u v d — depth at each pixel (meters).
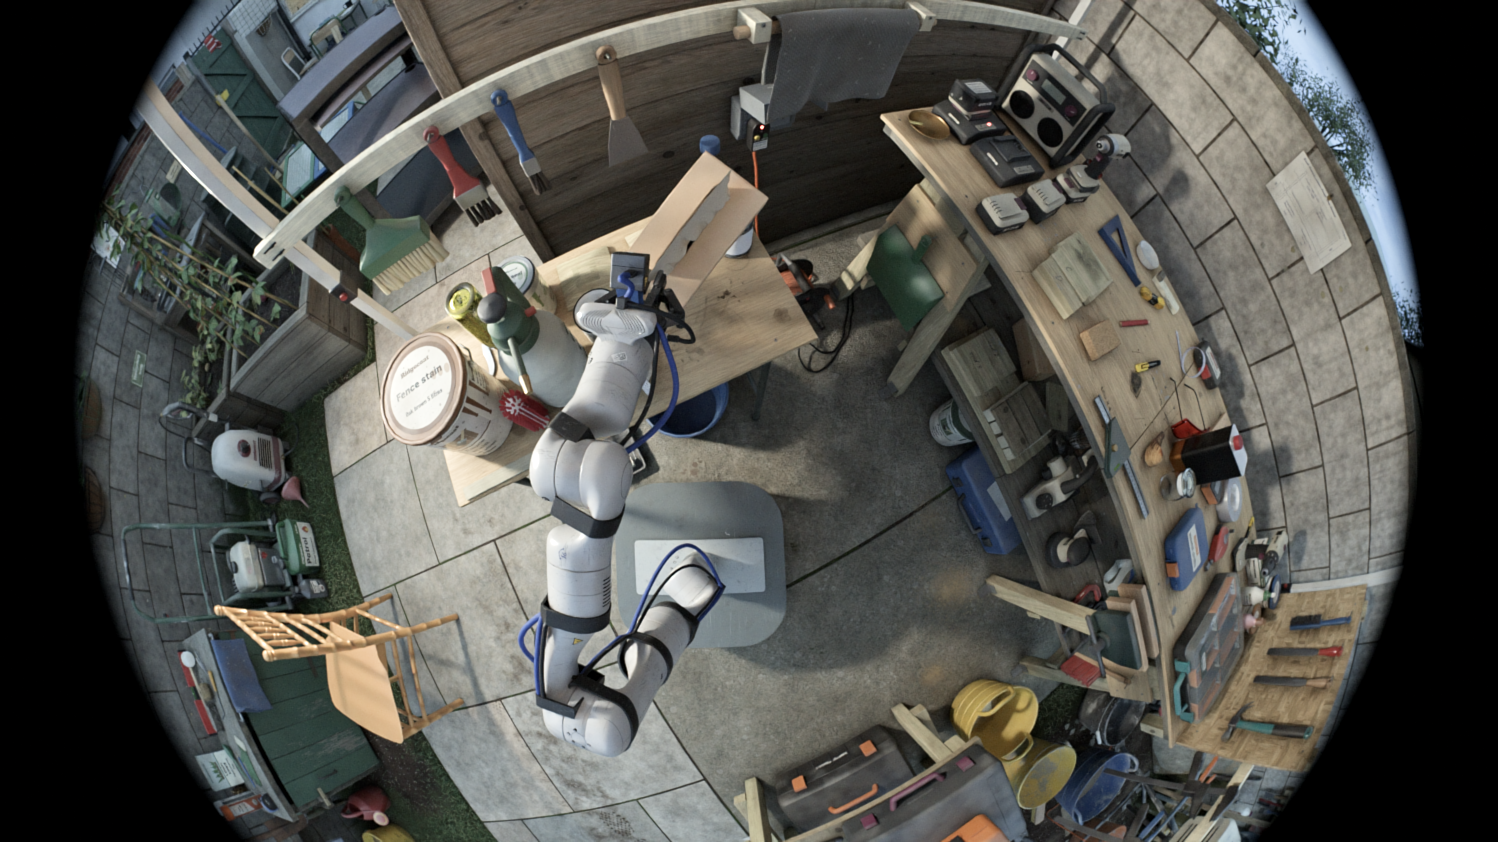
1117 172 1.008
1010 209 0.737
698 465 1.470
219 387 0.959
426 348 0.571
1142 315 0.770
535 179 0.594
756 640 1.049
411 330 0.797
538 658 0.366
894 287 1.156
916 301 1.071
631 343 0.474
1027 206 0.794
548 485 0.374
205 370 0.983
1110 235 0.819
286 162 1.394
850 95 0.703
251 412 1.114
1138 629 0.560
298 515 1.246
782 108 0.661
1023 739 1.004
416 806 0.895
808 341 0.838
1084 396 0.694
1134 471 0.646
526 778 1.065
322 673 0.948
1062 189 0.825
